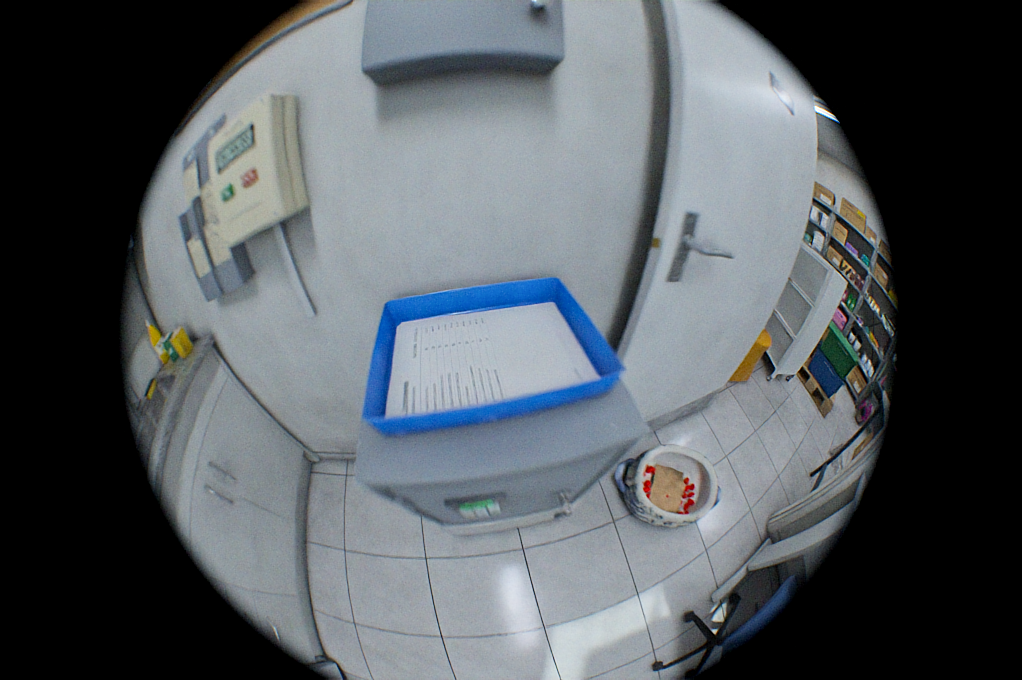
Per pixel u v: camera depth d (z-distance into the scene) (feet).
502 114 1.053
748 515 1.979
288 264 1.244
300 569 1.439
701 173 0.979
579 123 1.133
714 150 0.864
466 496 1.054
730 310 1.936
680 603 1.276
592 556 2.284
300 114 0.670
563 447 0.926
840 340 2.159
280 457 2.183
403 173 1.176
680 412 3.514
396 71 0.650
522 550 2.442
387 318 1.370
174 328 0.928
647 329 1.783
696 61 0.445
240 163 0.505
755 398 3.830
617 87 0.944
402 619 1.411
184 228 0.507
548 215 1.540
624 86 0.934
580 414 1.040
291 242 1.200
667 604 1.352
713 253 1.139
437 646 1.129
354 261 1.449
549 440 0.953
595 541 2.455
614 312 2.246
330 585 1.506
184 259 0.702
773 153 0.773
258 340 1.569
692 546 2.003
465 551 2.413
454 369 1.203
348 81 0.658
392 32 0.402
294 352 1.776
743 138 0.759
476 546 2.481
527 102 1.016
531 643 1.262
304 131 0.766
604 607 1.611
